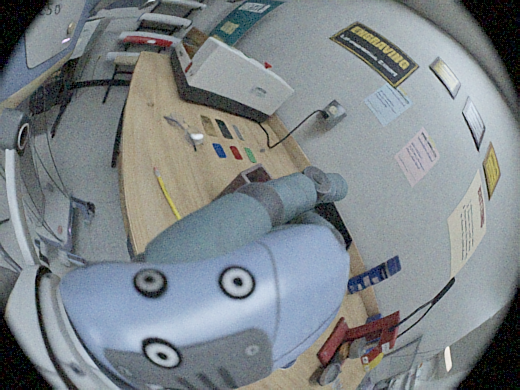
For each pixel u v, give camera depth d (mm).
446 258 276
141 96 359
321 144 696
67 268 391
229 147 497
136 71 391
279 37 757
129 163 260
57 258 336
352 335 309
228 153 478
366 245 583
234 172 450
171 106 423
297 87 739
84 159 810
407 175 463
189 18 1036
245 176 291
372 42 414
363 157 585
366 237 585
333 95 632
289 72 755
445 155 308
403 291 430
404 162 468
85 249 595
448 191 310
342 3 377
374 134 543
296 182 76
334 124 634
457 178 258
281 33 743
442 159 326
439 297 121
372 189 568
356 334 300
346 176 637
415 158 430
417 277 392
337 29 516
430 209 387
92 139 917
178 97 469
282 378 179
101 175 903
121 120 747
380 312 488
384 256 526
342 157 642
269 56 820
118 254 772
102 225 773
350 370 248
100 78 1013
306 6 566
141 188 258
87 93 922
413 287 395
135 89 353
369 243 575
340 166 651
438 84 210
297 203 72
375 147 547
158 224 249
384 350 155
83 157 805
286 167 679
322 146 694
